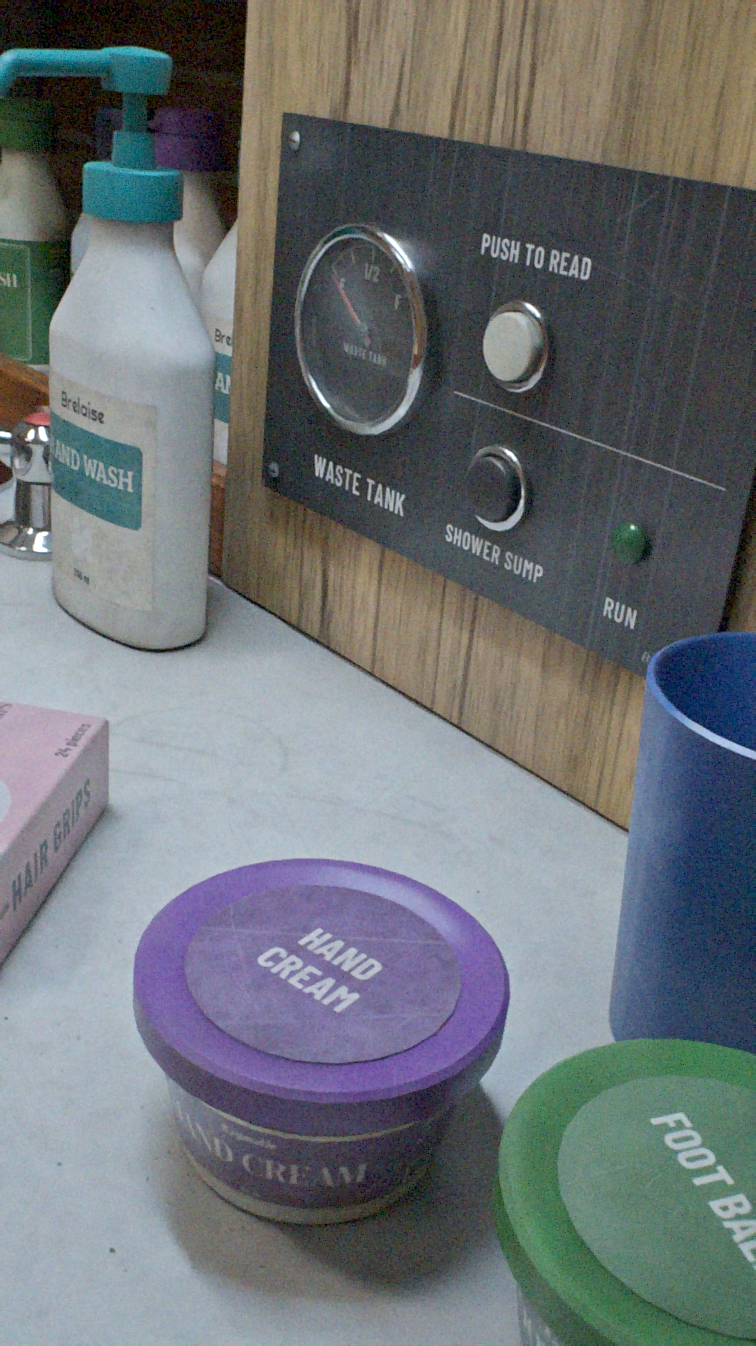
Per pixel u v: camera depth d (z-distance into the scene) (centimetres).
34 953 32.4
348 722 45.1
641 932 29.0
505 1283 24.9
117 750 41.8
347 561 48.2
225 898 28.0
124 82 41.8
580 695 40.4
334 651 50.3
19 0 107.8
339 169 43.0
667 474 35.4
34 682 45.6
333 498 47.2
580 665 40.2
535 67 36.4
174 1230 25.3
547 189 36.4
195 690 46.2
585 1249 20.5
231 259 57.5
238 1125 24.1
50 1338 22.9
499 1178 21.6
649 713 27.6
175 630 48.3
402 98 40.7
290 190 45.2
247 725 44.2
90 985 31.5
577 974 33.7
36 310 77.5
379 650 47.8
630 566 37.1
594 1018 32.2
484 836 39.3
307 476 48.1
